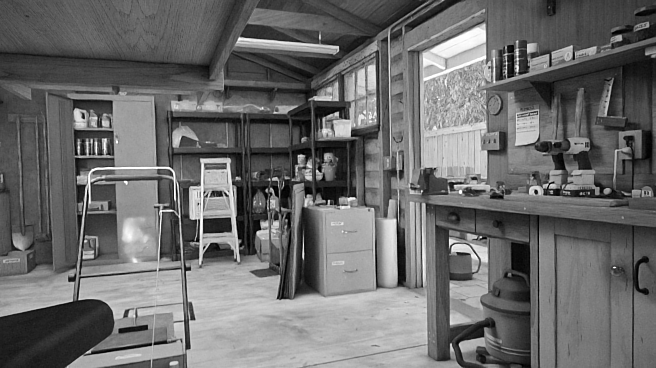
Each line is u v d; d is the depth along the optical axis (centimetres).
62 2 73.2
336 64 521.3
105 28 86.5
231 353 250.1
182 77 115.5
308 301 347.6
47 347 36.5
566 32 224.9
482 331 246.9
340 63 503.4
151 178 234.5
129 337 184.6
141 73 112.0
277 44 389.9
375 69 426.1
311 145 458.6
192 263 506.5
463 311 313.6
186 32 89.9
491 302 218.2
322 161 554.9
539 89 230.3
